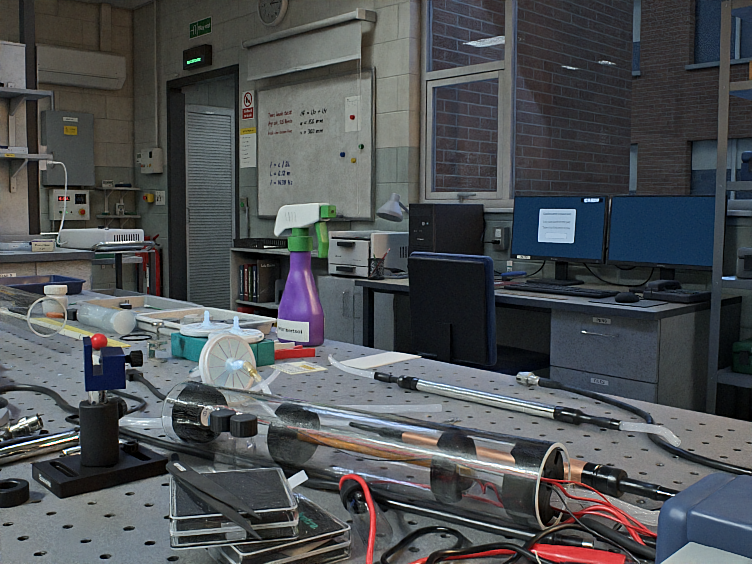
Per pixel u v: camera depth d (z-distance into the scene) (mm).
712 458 558
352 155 4714
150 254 3455
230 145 6965
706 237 3012
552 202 3533
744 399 3099
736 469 521
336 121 4805
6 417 627
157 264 6495
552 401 726
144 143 6691
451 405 710
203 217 6815
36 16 6177
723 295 3078
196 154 6724
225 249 6993
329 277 4232
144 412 680
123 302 1340
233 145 6971
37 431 614
